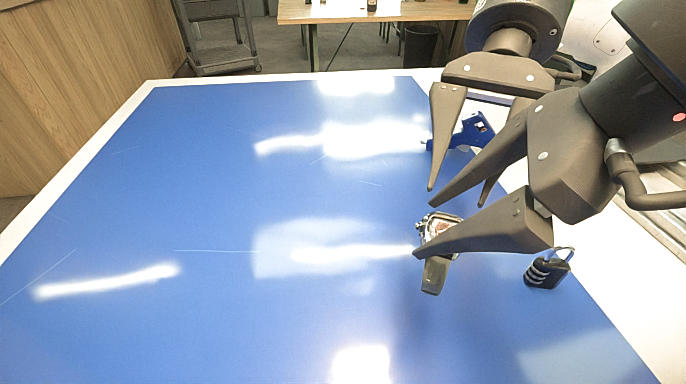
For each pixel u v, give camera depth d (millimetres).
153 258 451
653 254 462
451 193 300
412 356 349
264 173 610
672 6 121
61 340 359
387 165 633
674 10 120
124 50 2120
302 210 531
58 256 452
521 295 408
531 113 223
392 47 3760
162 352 350
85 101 1685
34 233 486
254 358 347
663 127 149
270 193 564
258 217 517
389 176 605
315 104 852
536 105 224
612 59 566
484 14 321
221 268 439
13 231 490
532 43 324
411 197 558
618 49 550
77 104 1621
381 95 901
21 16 1321
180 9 2443
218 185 581
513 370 338
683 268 443
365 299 403
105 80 1879
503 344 360
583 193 158
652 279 428
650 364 343
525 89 297
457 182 289
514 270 439
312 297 405
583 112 172
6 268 435
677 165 586
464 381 330
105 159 645
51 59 1470
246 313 387
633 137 156
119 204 539
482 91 321
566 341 362
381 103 860
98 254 456
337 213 525
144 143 694
